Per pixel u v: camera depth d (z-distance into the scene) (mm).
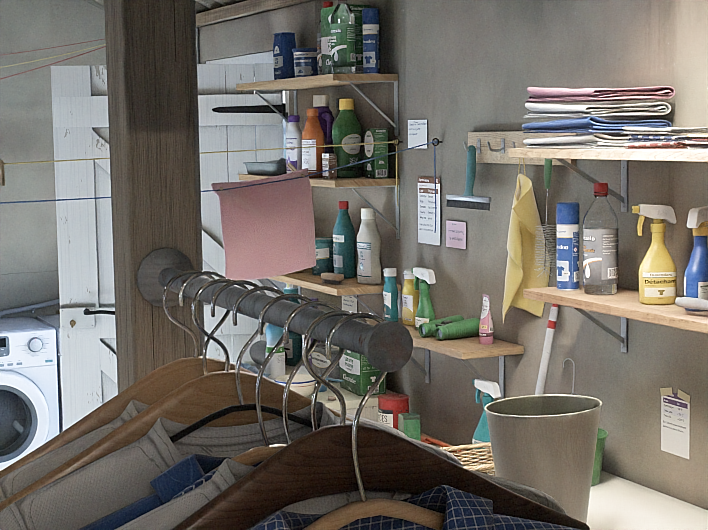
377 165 4466
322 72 4687
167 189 1355
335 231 4715
